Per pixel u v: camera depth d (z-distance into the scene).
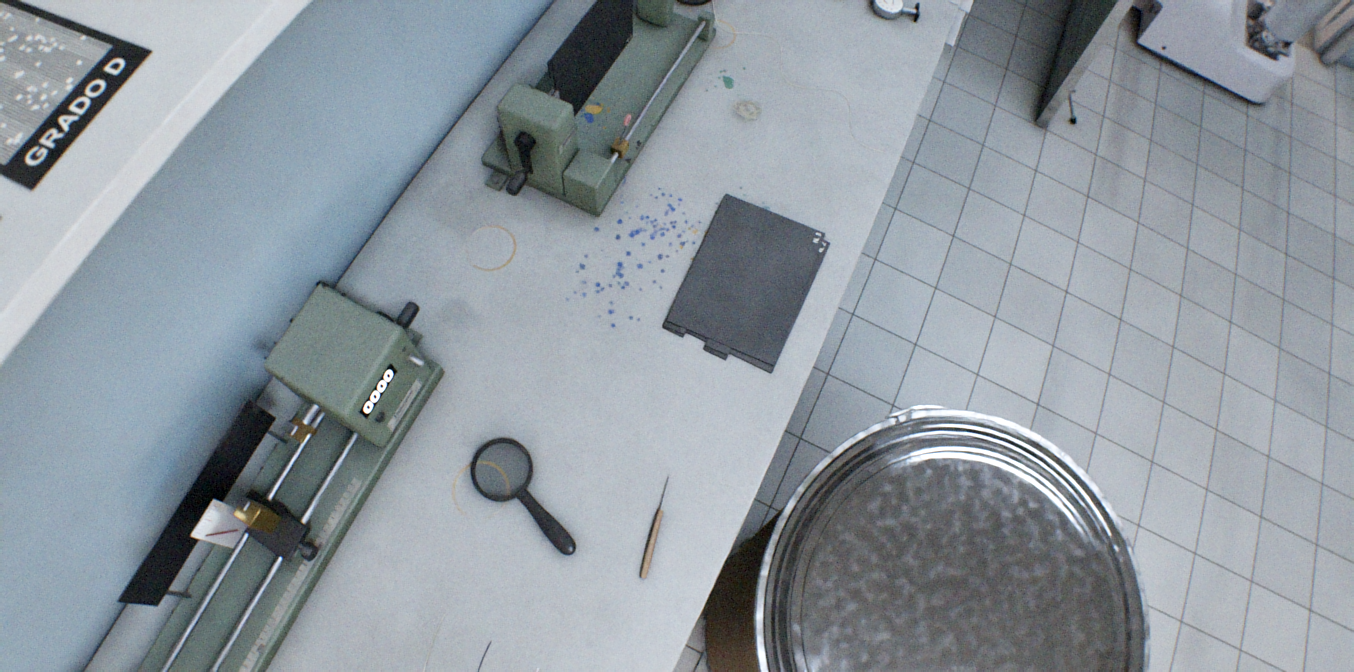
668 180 1.176
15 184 0.392
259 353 0.984
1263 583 1.793
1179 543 1.838
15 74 0.426
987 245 2.197
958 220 2.229
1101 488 1.899
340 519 0.922
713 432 1.015
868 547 0.954
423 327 1.063
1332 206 2.335
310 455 0.954
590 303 1.086
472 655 0.888
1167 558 1.821
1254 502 1.887
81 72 0.427
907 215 2.228
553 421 1.014
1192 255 2.218
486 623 0.904
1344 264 2.234
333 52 0.866
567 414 1.019
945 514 0.973
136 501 0.847
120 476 0.805
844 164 1.200
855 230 1.150
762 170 1.189
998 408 1.987
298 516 0.920
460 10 1.080
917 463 1.001
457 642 0.893
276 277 0.954
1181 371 2.048
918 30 1.336
